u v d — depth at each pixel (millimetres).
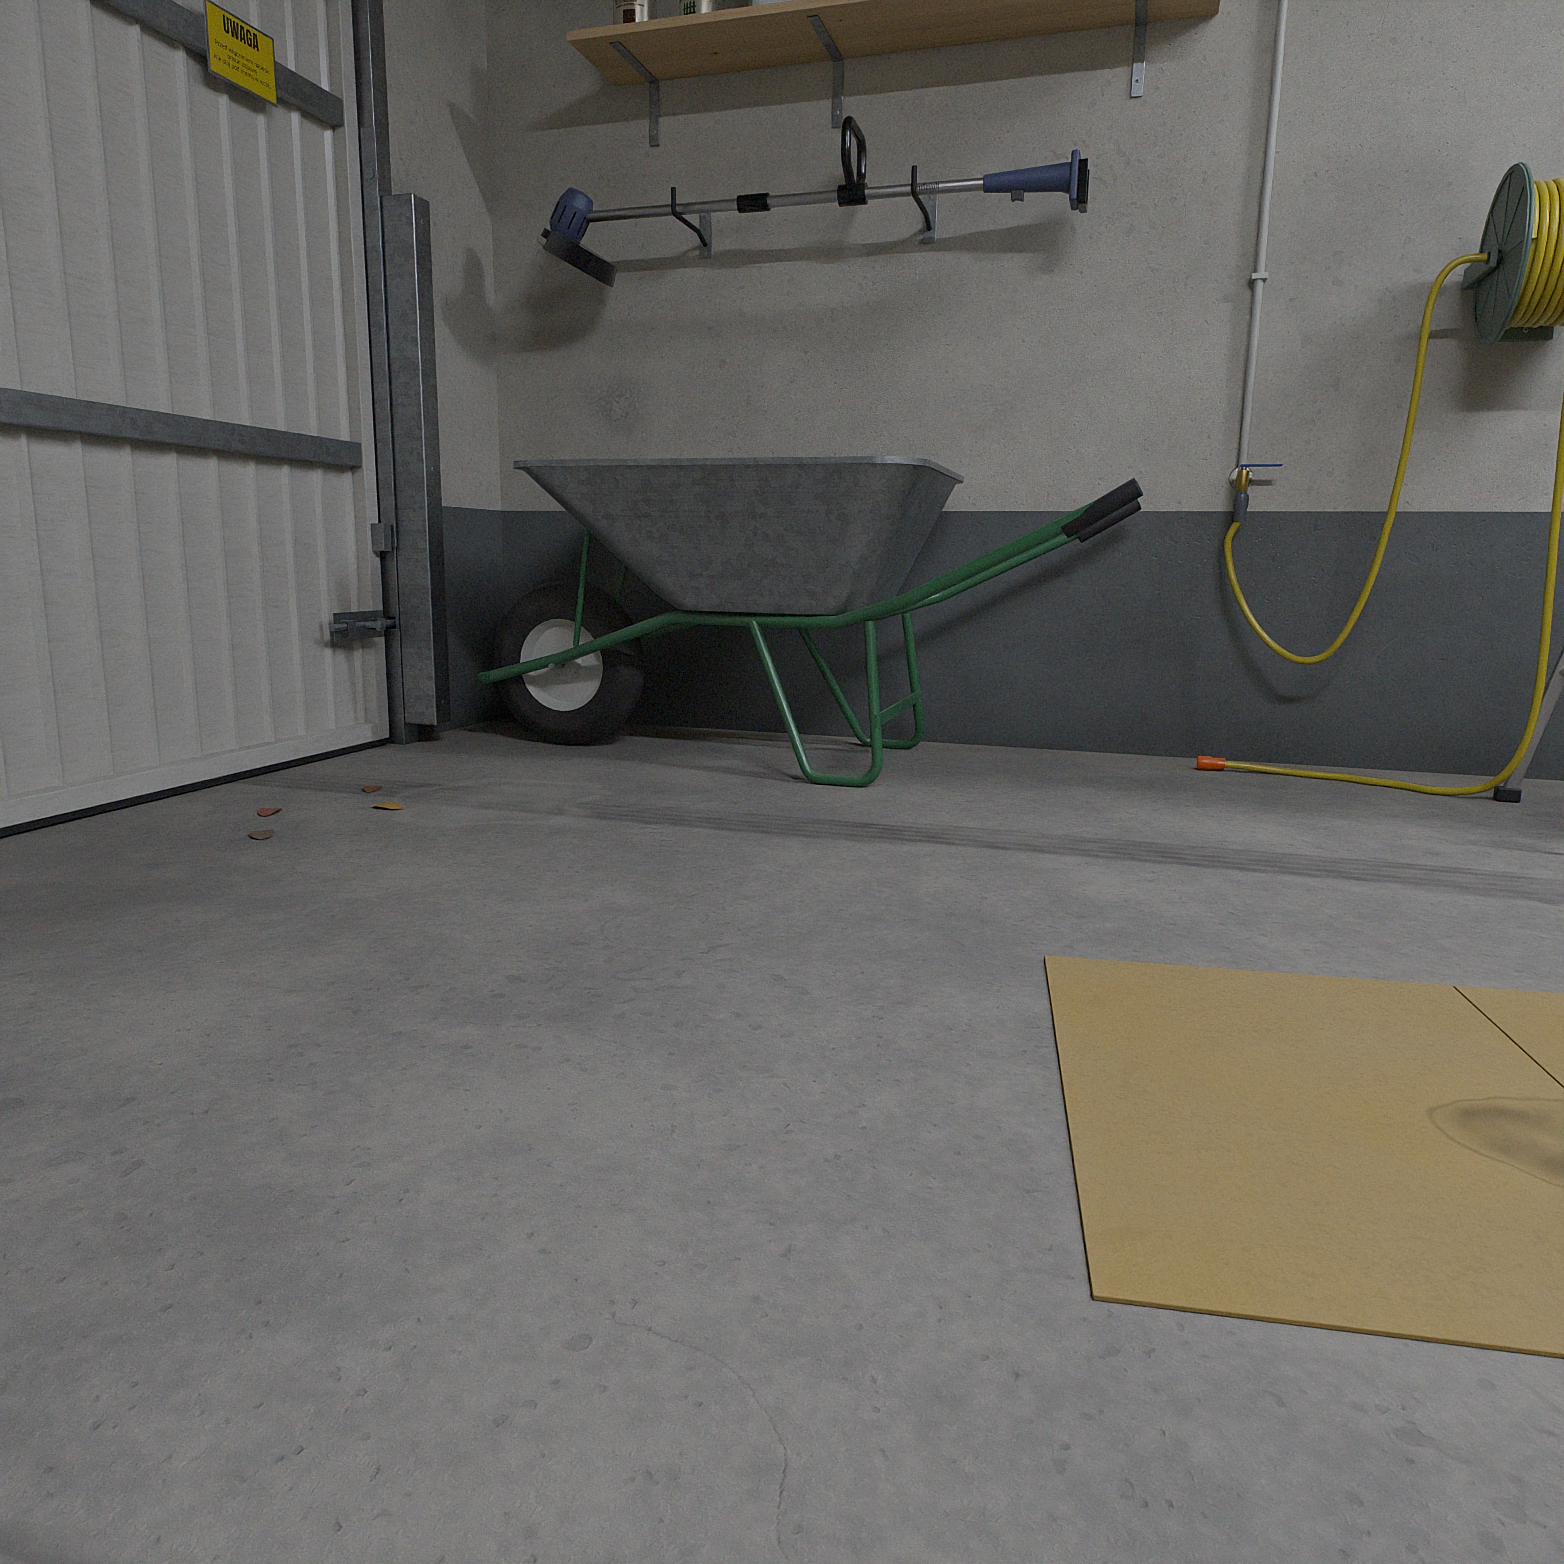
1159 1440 568
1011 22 2334
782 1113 897
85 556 1838
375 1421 574
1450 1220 756
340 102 2293
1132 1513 524
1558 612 2293
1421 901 1488
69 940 1270
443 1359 618
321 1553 498
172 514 2002
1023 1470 548
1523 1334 644
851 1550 503
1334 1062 994
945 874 1585
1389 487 2345
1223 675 2504
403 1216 751
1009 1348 633
